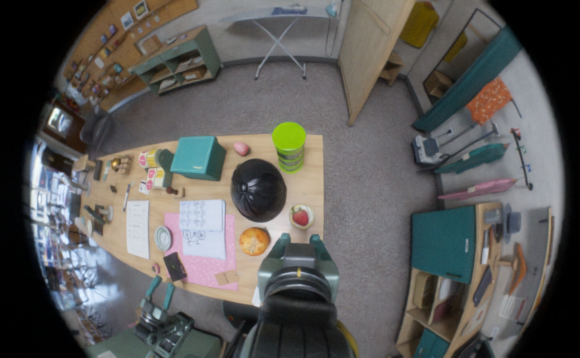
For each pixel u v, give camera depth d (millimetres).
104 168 531
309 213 452
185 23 899
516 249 319
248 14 902
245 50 1579
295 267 144
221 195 508
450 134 1174
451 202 1223
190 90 1731
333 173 1487
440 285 827
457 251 709
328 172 1488
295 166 471
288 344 61
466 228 664
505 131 454
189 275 447
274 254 215
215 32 1192
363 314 1209
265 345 57
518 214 316
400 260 1319
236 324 958
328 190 1454
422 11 586
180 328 369
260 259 469
